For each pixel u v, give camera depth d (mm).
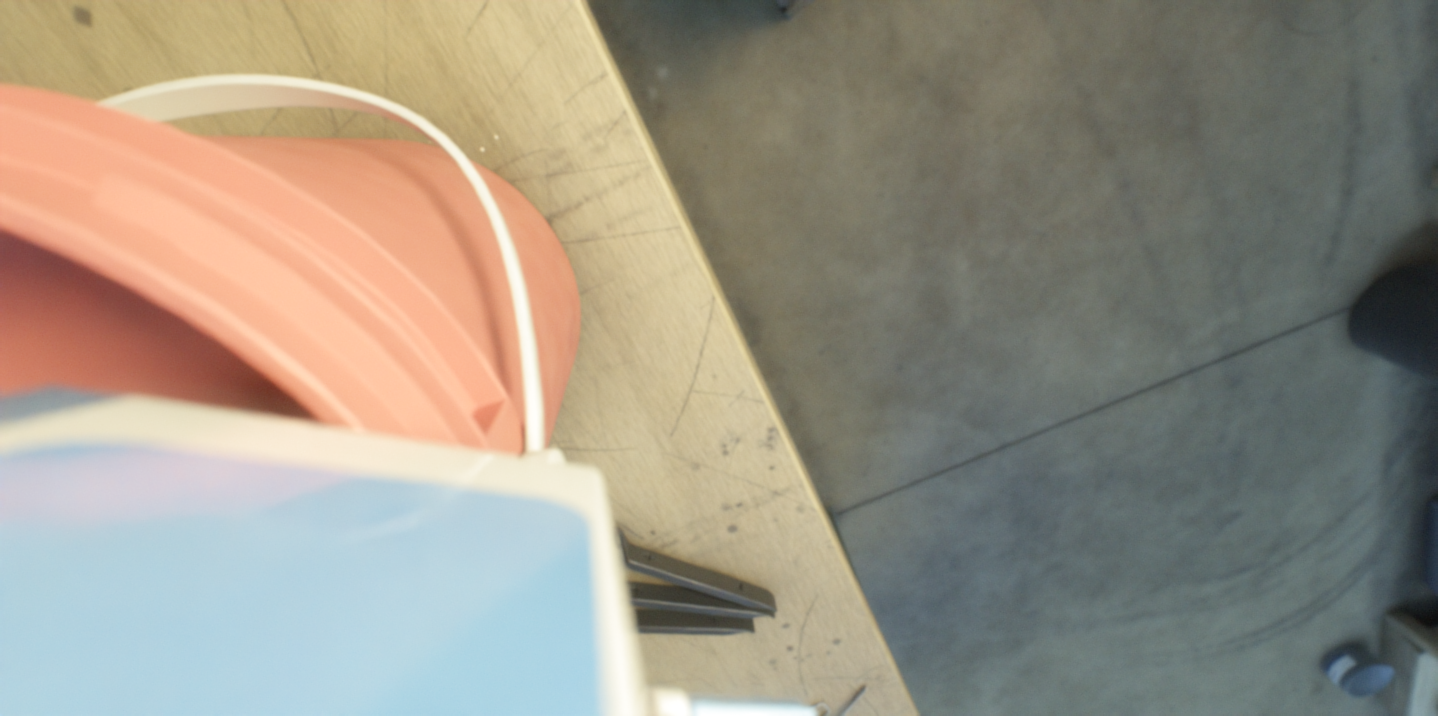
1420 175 1227
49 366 179
